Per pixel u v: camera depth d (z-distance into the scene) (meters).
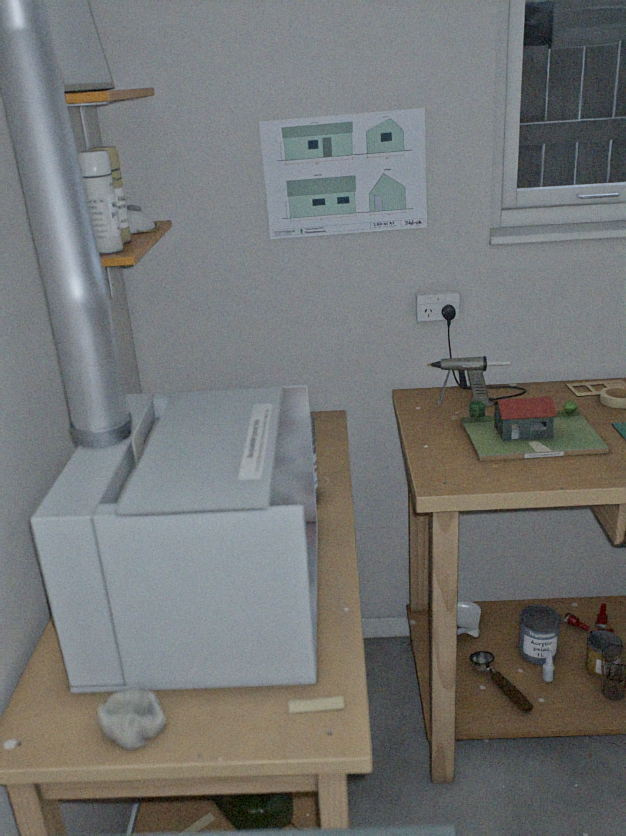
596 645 2.144
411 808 2.006
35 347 1.486
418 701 2.343
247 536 1.136
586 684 2.147
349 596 1.453
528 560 2.498
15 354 1.392
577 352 2.211
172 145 2.000
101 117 1.974
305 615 1.193
